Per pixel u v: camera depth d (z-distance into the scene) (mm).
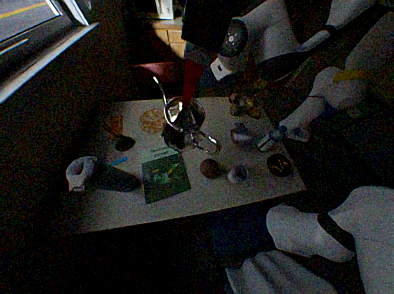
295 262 431
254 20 207
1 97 298
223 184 527
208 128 688
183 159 571
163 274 781
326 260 948
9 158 326
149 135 623
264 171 580
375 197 205
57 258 417
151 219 427
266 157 624
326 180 1368
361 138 1494
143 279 589
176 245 921
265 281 359
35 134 395
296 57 226
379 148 1291
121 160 527
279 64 236
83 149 541
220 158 594
